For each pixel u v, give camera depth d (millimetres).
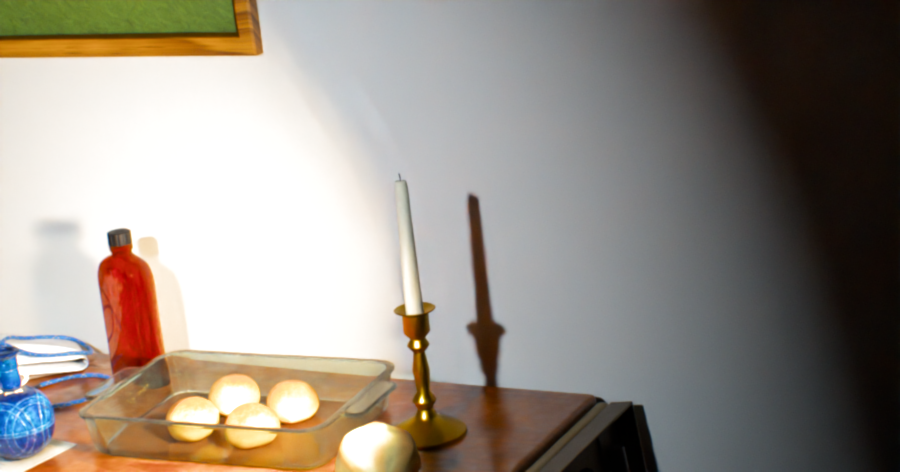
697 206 2339
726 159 2304
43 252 2819
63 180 2763
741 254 2332
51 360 2687
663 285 2390
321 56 2511
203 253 2689
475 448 2319
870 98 2203
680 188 2342
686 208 2346
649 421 2455
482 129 2438
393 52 2462
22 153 2782
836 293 2292
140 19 2608
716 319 2372
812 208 2274
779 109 2256
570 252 2434
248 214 2636
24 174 2792
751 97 2267
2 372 2395
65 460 2407
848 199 2251
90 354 2729
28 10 2687
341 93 2514
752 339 2358
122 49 2627
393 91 2479
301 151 2568
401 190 2282
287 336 2667
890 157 2213
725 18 2253
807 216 2280
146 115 2663
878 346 2288
